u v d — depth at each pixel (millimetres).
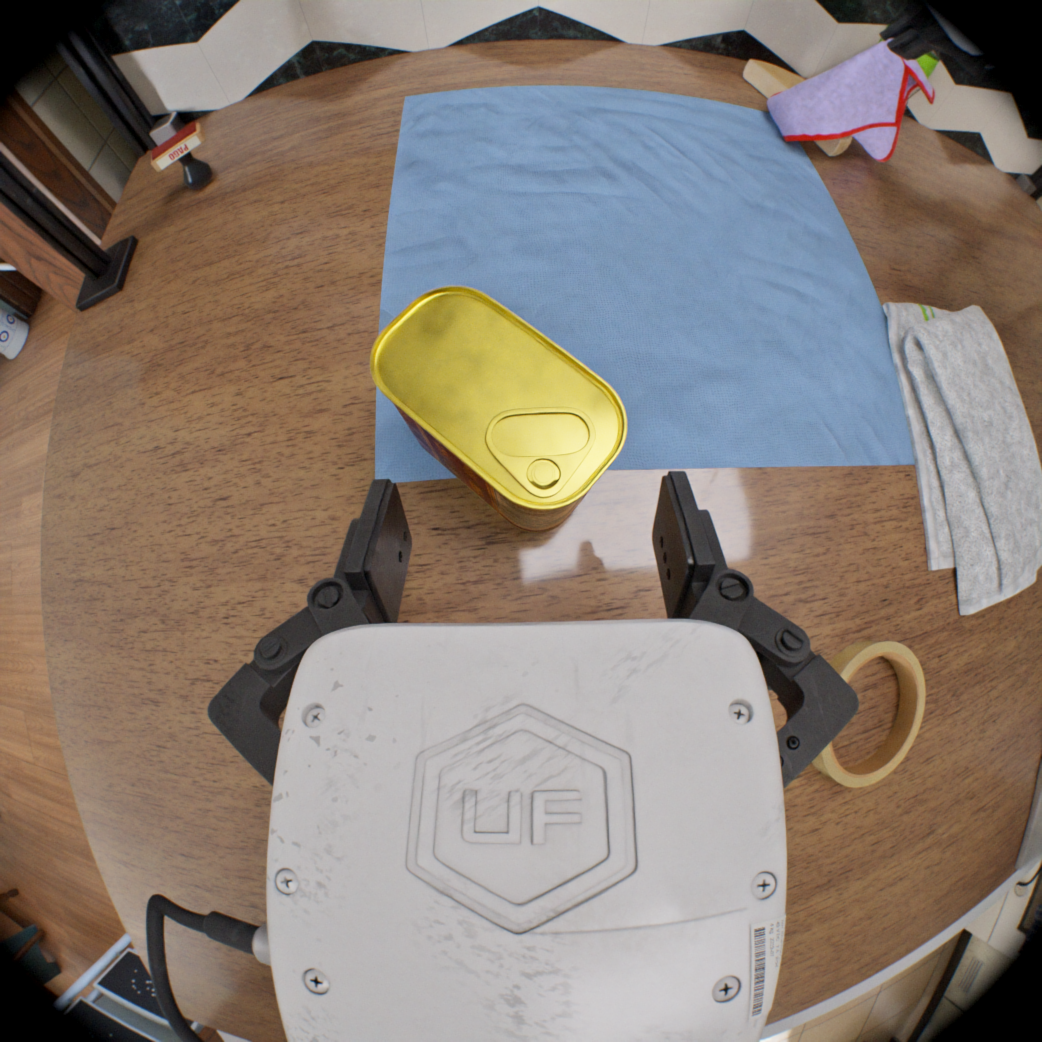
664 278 279
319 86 325
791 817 231
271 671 117
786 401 266
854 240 287
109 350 285
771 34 278
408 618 253
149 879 226
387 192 295
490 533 259
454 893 64
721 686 88
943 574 249
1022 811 211
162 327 285
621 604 252
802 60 303
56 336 1128
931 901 207
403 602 254
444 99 311
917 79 171
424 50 330
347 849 69
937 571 249
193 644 252
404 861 67
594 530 258
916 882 213
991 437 229
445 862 68
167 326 285
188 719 246
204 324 283
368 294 281
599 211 287
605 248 282
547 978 52
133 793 237
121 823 233
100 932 817
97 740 242
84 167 304
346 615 122
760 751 78
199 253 294
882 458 260
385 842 70
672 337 272
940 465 249
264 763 100
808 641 112
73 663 250
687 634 96
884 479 259
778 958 50
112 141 336
